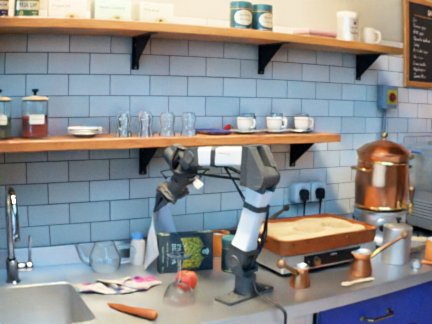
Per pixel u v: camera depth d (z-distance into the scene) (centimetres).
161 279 177.2
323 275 183.0
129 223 199.8
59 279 172.1
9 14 170.2
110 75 190.0
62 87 182.2
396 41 254.4
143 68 195.3
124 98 193.3
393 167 212.5
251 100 217.9
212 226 215.8
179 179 174.4
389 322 183.9
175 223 208.1
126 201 197.8
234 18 197.1
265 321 152.0
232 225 220.1
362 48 216.1
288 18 223.1
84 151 188.5
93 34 181.8
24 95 176.3
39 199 182.5
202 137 186.4
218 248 204.3
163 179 203.8
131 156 196.9
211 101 209.6
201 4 204.0
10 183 177.1
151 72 196.9
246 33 190.0
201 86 206.9
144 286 164.6
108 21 166.4
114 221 196.5
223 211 217.4
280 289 169.5
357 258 181.4
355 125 245.3
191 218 211.1
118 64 190.7
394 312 184.5
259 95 219.4
